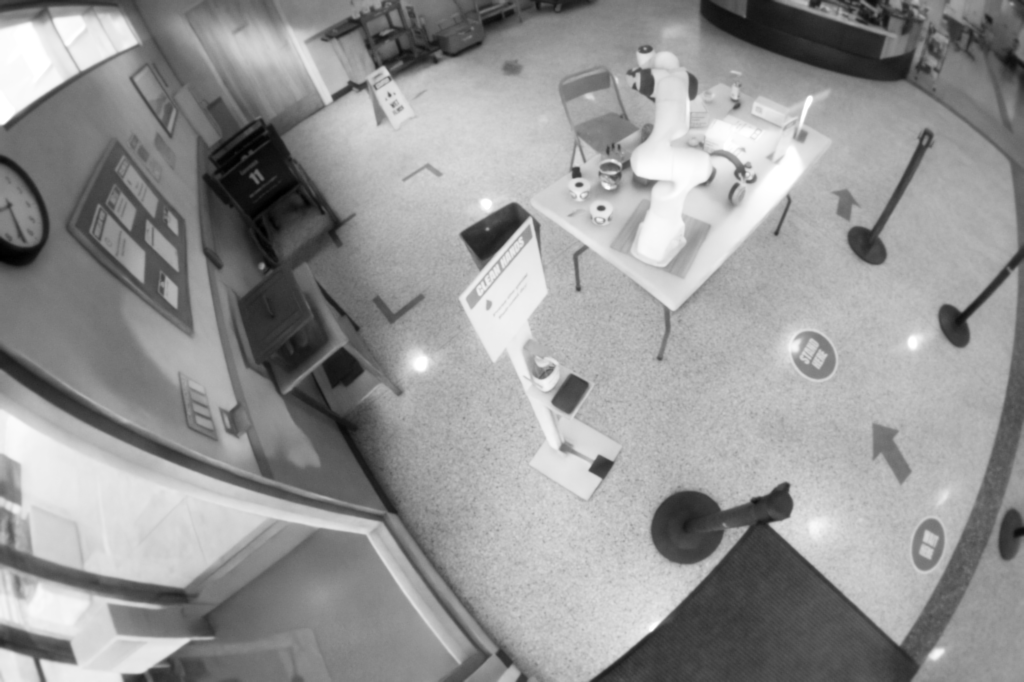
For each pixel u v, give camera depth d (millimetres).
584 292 2268
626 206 1556
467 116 3455
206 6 2458
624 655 1314
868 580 1201
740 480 1621
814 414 1691
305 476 1241
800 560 1360
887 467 1450
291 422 1452
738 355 1928
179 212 1503
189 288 1208
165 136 1744
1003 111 2949
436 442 1957
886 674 874
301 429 1500
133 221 969
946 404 1489
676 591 1429
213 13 2577
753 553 1433
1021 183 2128
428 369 2175
